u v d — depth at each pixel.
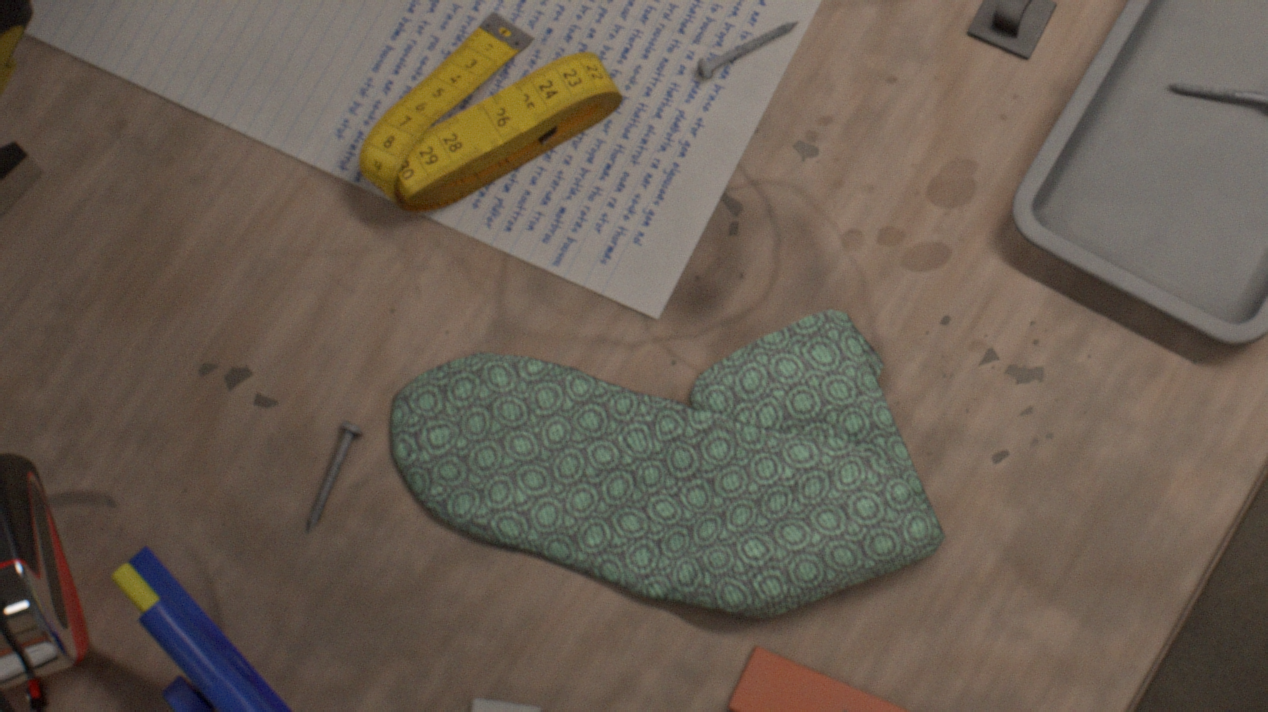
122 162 0.980
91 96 0.992
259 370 0.947
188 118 0.989
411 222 0.974
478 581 0.916
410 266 0.966
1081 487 0.937
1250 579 1.729
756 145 0.991
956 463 0.940
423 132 0.958
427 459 0.926
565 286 0.965
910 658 0.909
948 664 0.908
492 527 0.916
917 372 0.954
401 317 0.957
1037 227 0.961
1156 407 0.951
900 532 0.902
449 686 0.899
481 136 0.960
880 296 0.967
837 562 0.897
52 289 0.957
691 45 1.007
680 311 0.962
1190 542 0.930
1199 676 1.700
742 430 0.919
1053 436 0.945
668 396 0.948
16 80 0.994
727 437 0.918
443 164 0.953
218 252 0.966
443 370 0.942
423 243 0.970
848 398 0.934
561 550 0.914
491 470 0.924
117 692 0.893
